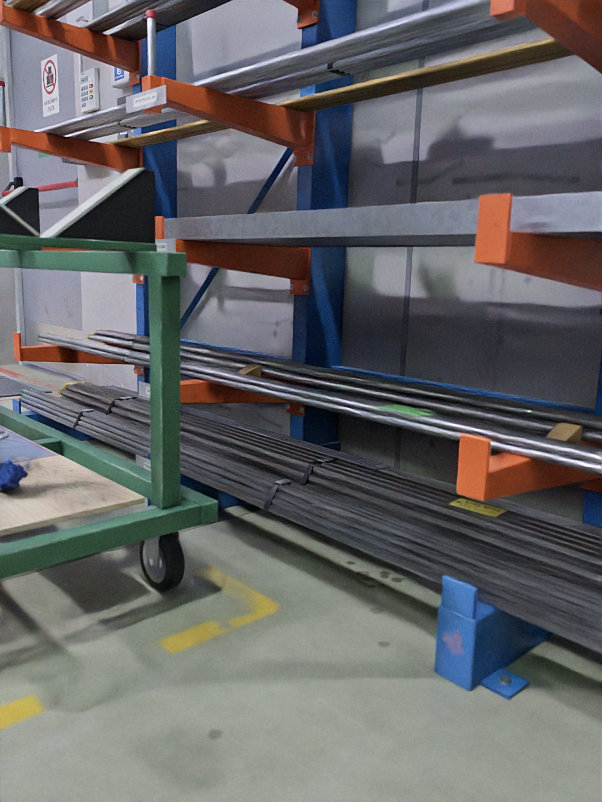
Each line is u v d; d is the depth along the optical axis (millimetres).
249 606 1319
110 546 1150
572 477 1223
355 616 1294
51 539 1087
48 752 913
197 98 1607
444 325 1811
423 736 966
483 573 1119
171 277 1171
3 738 937
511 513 1337
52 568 1457
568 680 1114
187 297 2677
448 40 1253
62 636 1194
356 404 1385
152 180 1206
